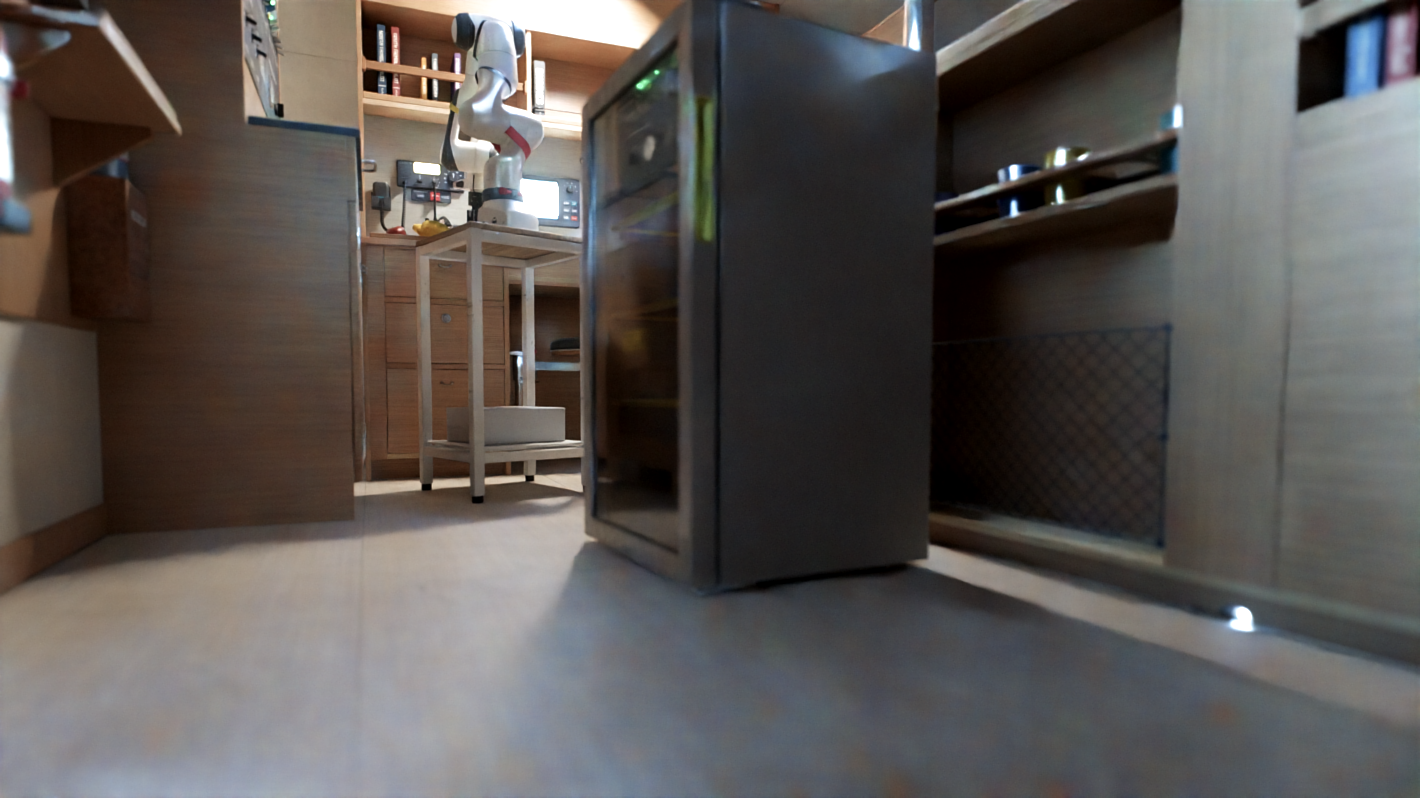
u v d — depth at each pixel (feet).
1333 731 2.253
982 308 5.223
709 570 3.681
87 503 4.970
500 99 7.202
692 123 3.524
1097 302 4.400
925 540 4.271
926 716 2.354
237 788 1.928
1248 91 3.119
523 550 4.772
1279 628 3.174
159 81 5.257
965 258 5.362
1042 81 4.724
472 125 7.066
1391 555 2.712
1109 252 4.322
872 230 4.004
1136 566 3.619
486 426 6.963
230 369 5.505
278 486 5.660
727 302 3.650
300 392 5.683
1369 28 2.859
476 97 7.109
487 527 5.563
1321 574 2.914
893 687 2.583
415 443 8.548
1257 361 3.108
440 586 3.901
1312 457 2.934
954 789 1.925
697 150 3.535
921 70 4.092
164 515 5.399
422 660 2.838
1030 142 4.818
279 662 2.816
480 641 3.052
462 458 6.858
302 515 5.730
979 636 3.116
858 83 3.918
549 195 10.445
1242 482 3.171
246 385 5.548
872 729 2.264
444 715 2.360
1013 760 2.076
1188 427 3.376
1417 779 1.976
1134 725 2.292
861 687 2.583
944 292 5.494
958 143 5.402
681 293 3.656
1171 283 3.993
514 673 2.709
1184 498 3.399
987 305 5.181
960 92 5.065
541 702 2.458
